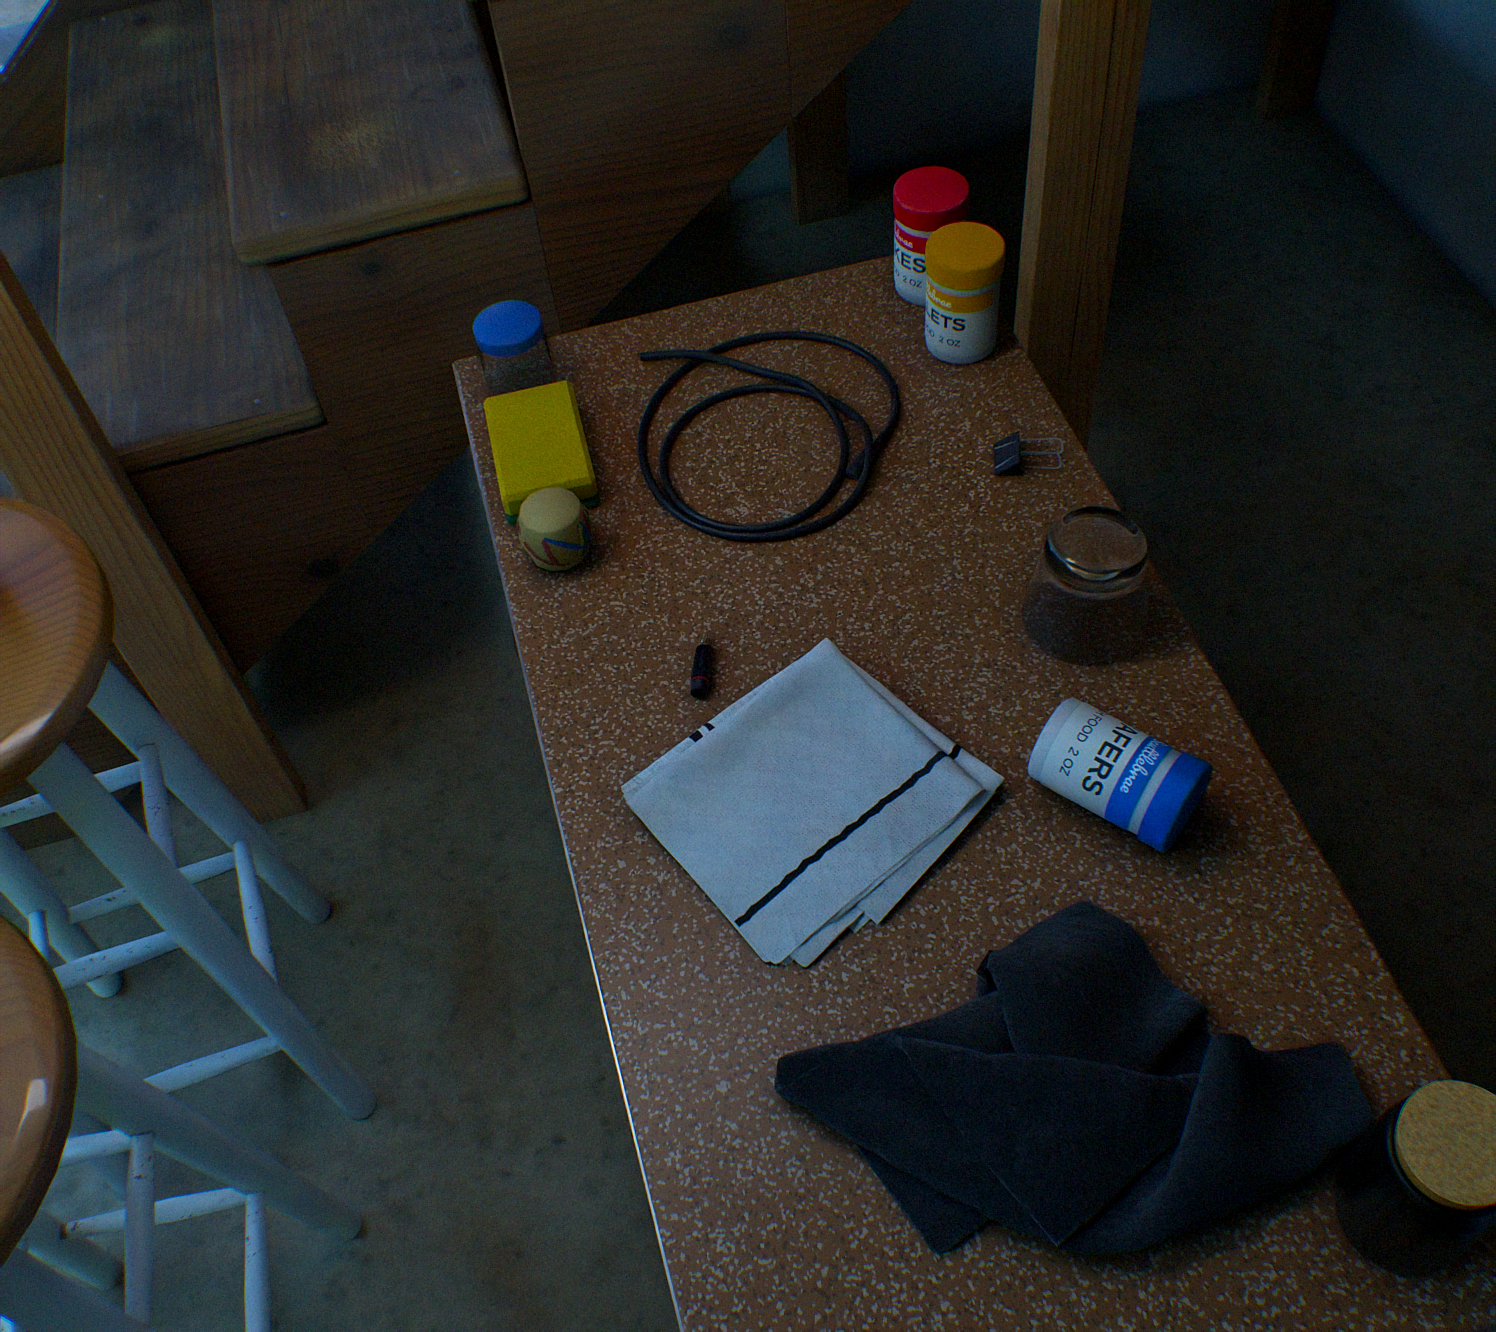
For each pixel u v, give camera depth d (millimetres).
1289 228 2380
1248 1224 765
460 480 2177
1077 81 1310
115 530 1420
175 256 1594
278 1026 1424
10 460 1324
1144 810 867
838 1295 760
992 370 1162
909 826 910
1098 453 2112
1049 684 980
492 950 1716
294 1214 1405
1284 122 2553
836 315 1215
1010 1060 789
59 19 1932
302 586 1624
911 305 1216
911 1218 777
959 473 1099
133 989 1719
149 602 1505
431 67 1419
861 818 915
